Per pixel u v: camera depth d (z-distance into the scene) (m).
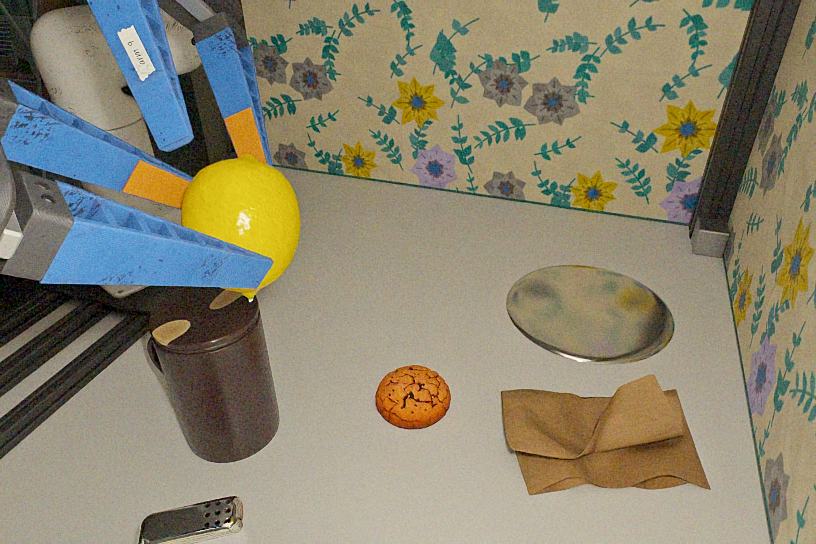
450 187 0.912
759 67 0.660
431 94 0.842
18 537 0.430
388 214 0.854
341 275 0.719
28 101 0.264
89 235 0.194
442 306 0.664
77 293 0.647
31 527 0.437
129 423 0.522
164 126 0.266
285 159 0.992
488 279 0.709
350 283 0.705
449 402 0.526
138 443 0.503
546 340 0.607
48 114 0.258
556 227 0.816
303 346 0.608
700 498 0.452
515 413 0.482
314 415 0.528
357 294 0.685
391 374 0.540
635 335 0.610
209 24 0.367
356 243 0.785
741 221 0.686
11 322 0.616
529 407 0.495
